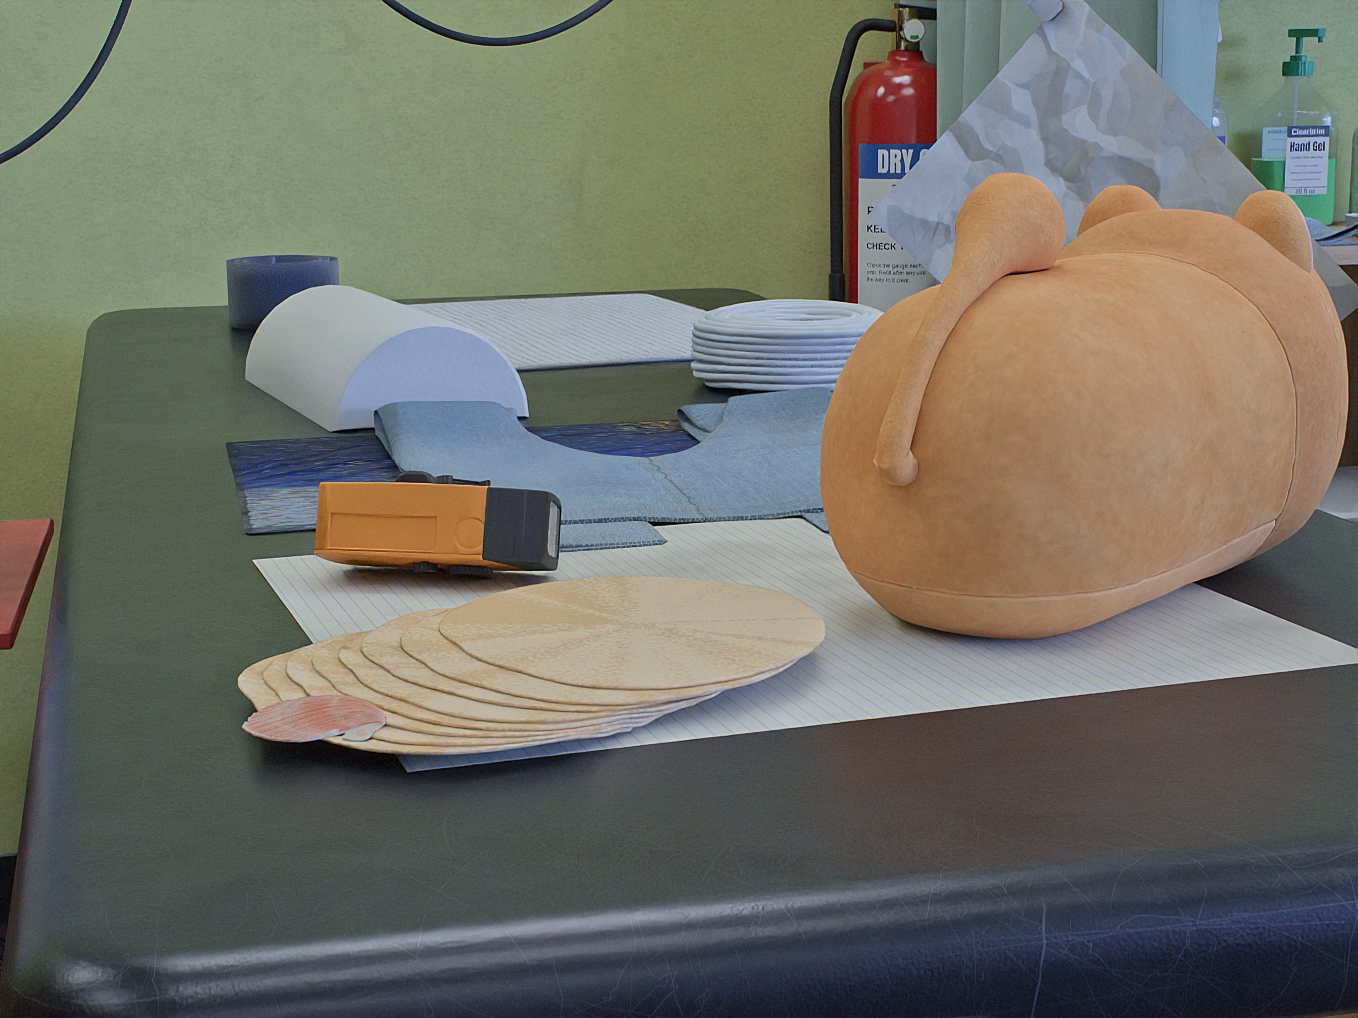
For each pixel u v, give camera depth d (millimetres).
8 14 2493
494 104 2636
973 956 743
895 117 2584
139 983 693
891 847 784
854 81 2638
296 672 966
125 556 1251
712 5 2673
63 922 732
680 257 2724
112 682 1003
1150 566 1025
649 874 761
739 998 725
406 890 749
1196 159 1598
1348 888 777
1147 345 1015
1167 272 1087
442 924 724
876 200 2612
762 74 2703
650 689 925
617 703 907
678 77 2680
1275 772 855
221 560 1231
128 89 2538
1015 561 989
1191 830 799
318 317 1788
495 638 1002
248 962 702
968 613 1013
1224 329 1069
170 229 2579
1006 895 755
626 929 727
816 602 1119
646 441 1576
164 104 2550
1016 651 1025
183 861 777
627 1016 717
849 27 2716
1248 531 1105
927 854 778
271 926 722
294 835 798
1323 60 2868
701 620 1016
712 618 1019
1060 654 1019
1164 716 925
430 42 2605
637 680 933
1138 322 1024
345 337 1691
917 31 2606
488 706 912
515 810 821
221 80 2559
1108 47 1589
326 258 2276
